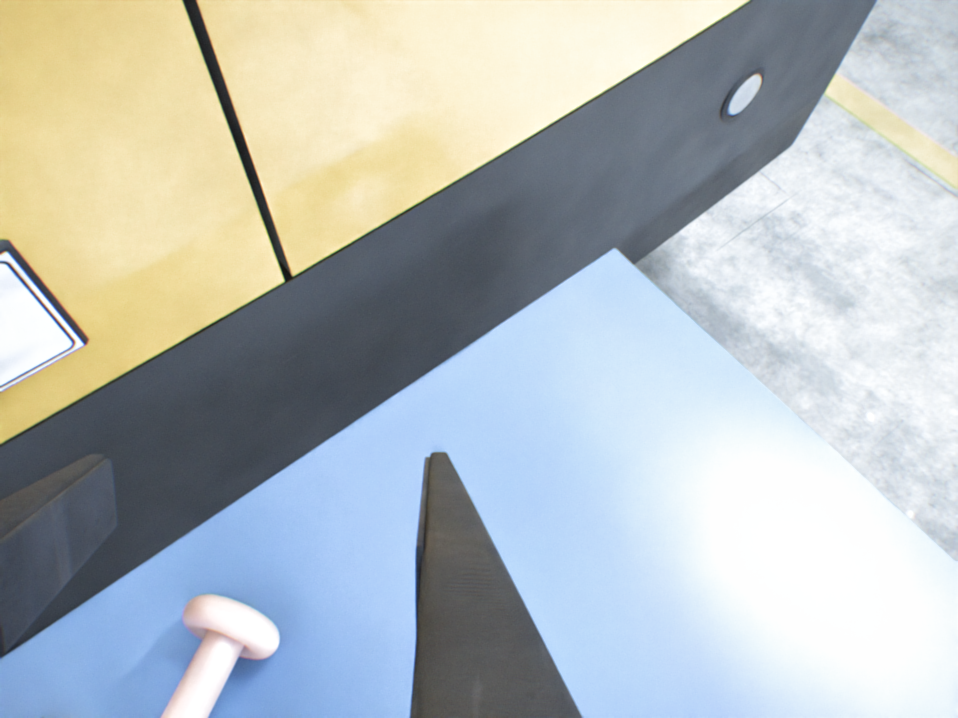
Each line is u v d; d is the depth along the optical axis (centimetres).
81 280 56.1
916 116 193.4
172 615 60.5
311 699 57.7
